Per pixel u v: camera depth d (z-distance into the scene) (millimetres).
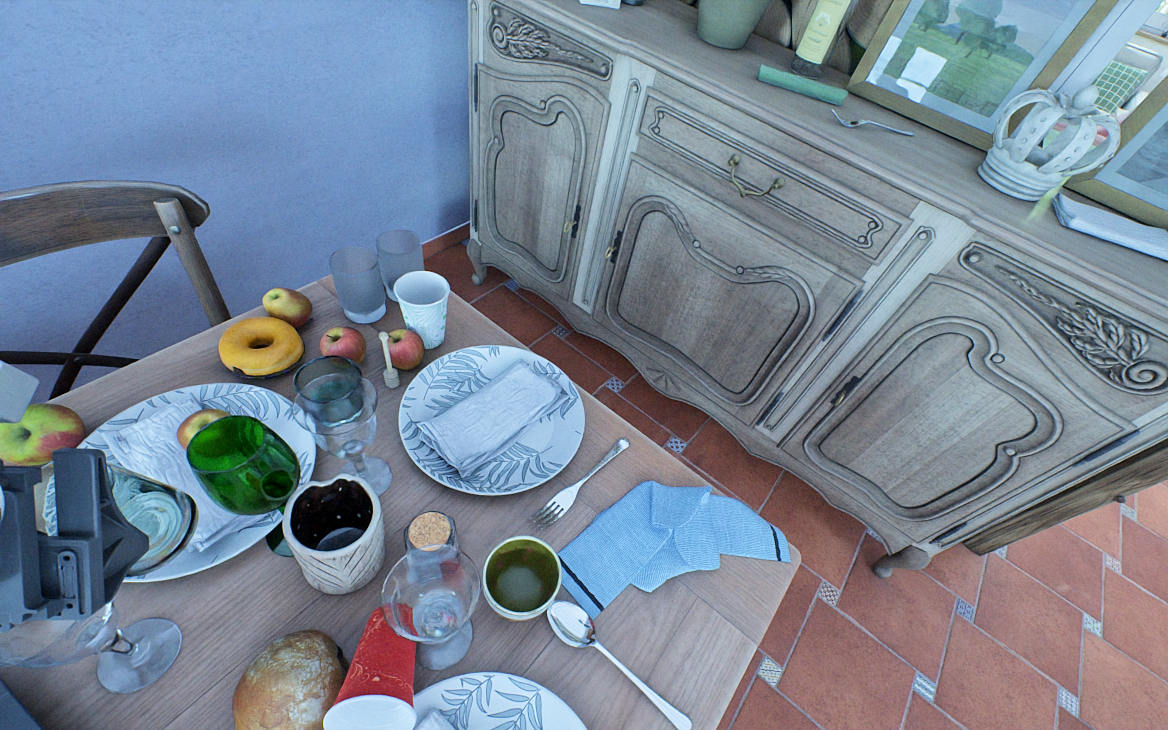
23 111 979
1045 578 1688
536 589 612
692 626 632
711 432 1812
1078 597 1665
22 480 270
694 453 1741
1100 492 1355
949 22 1039
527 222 1653
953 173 987
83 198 765
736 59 1179
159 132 1164
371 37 1412
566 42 1230
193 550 572
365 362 790
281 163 1420
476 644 575
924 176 951
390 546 625
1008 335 978
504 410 750
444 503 671
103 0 976
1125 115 3077
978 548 1678
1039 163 999
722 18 1155
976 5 1007
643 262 1445
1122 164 991
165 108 1147
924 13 1053
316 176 1524
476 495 687
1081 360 936
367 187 1686
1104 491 1347
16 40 921
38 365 1246
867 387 1230
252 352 705
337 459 682
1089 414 967
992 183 976
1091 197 1030
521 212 1644
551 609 605
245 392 697
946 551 1682
